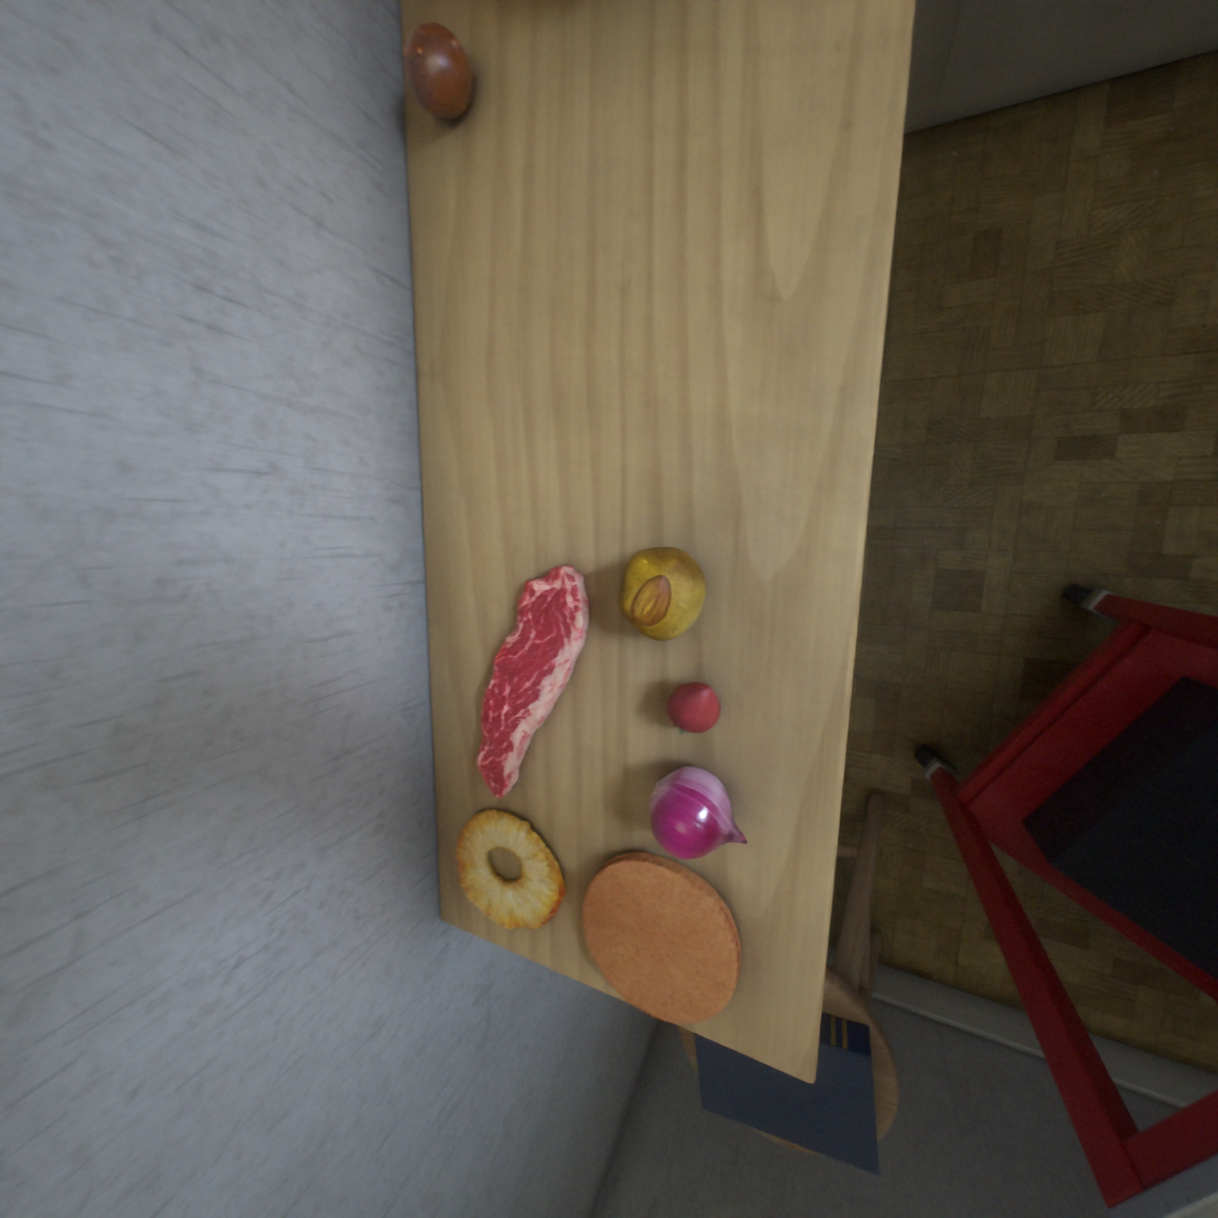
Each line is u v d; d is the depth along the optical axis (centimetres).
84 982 16.4
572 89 21.3
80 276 15.0
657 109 20.0
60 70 14.4
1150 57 67.2
